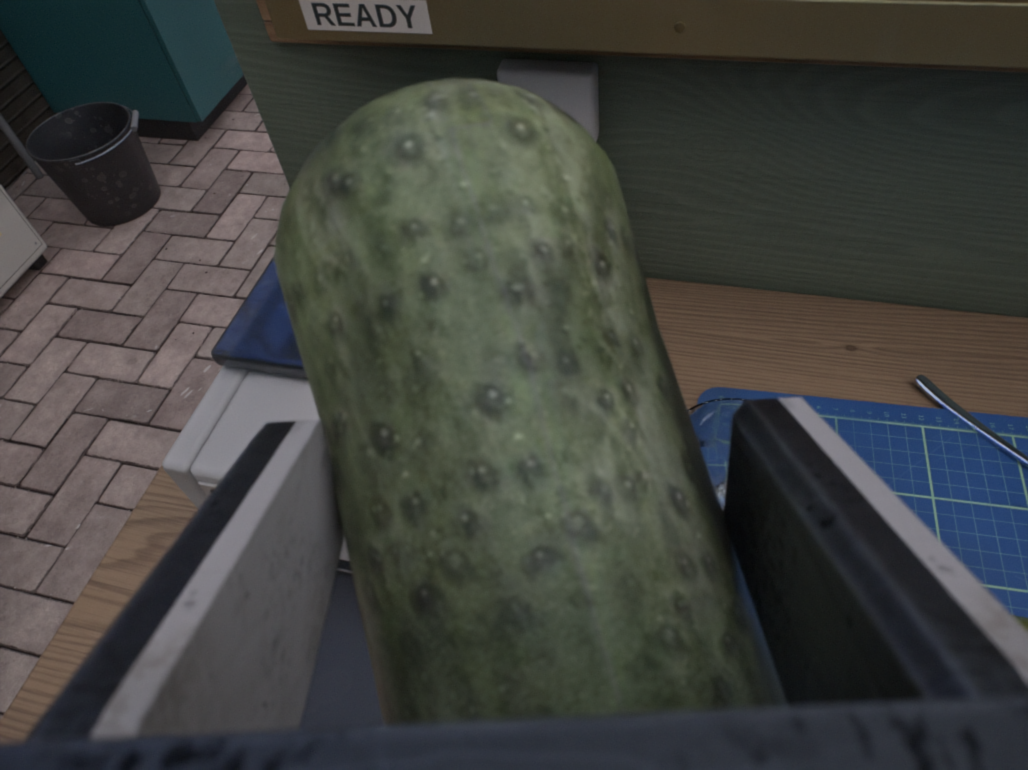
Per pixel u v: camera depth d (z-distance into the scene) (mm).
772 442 87
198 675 60
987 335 504
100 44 2283
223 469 359
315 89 514
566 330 92
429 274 92
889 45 356
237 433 372
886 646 58
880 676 59
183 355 1889
